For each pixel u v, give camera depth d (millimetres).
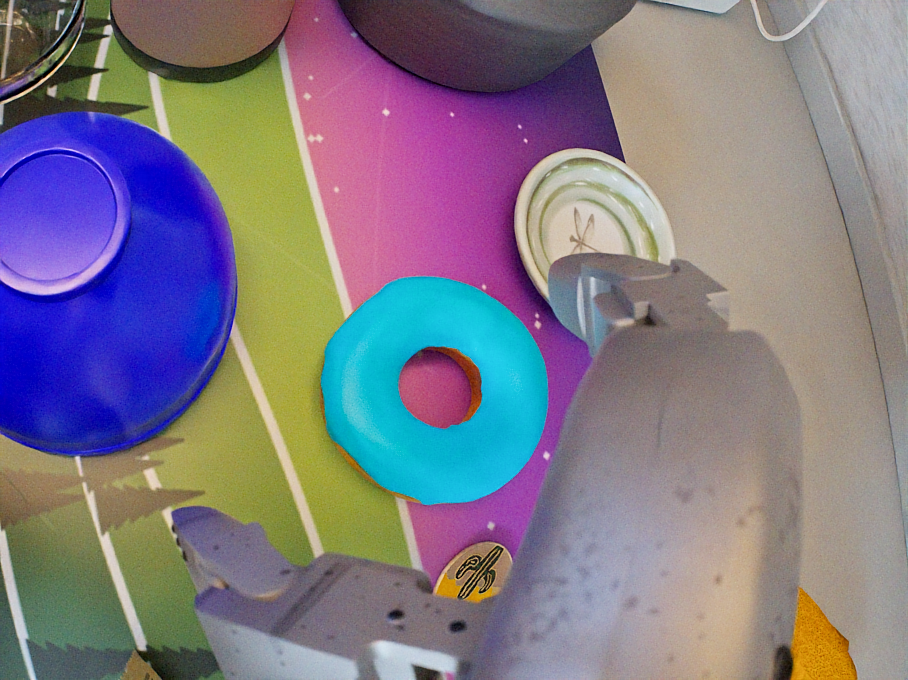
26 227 173
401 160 329
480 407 291
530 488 322
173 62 276
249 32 271
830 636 359
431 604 105
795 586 80
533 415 289
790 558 80
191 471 263
